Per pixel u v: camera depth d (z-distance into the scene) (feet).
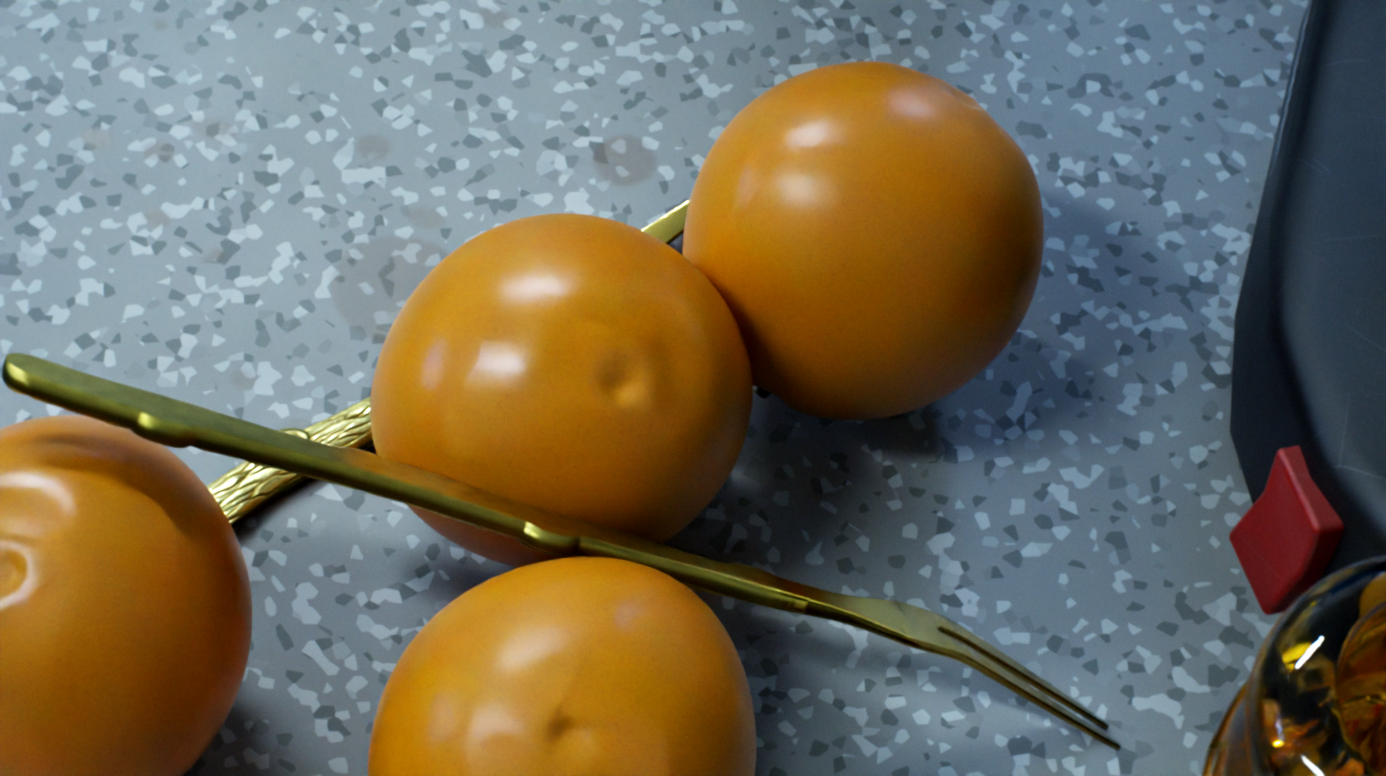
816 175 1.546
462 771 1.390
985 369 1.689
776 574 1.619
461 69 1.763
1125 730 1.588
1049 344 1.700
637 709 1.396
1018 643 1.609
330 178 1.720
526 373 1.482
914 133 1.557
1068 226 1.740
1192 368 1.699
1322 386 1.532
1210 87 1.795
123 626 1.408
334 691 1.568
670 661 1.412
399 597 1.597
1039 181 1.753
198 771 1.541
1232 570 1.639
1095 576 1.631
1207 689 1.603
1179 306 1.719
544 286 1.495
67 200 1.701
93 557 1.407
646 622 1.419
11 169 1.709
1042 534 1.641
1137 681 1.603
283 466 1.447
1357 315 1.551
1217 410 1.687
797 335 1.564
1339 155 1.602
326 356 1.664
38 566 1.404
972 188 1.559
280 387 1.653
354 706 1.565
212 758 1.545
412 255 1.699
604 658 1.400
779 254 1.551
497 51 1.771
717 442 1.520
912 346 1.566
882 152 1.548
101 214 1.698
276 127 1.735
